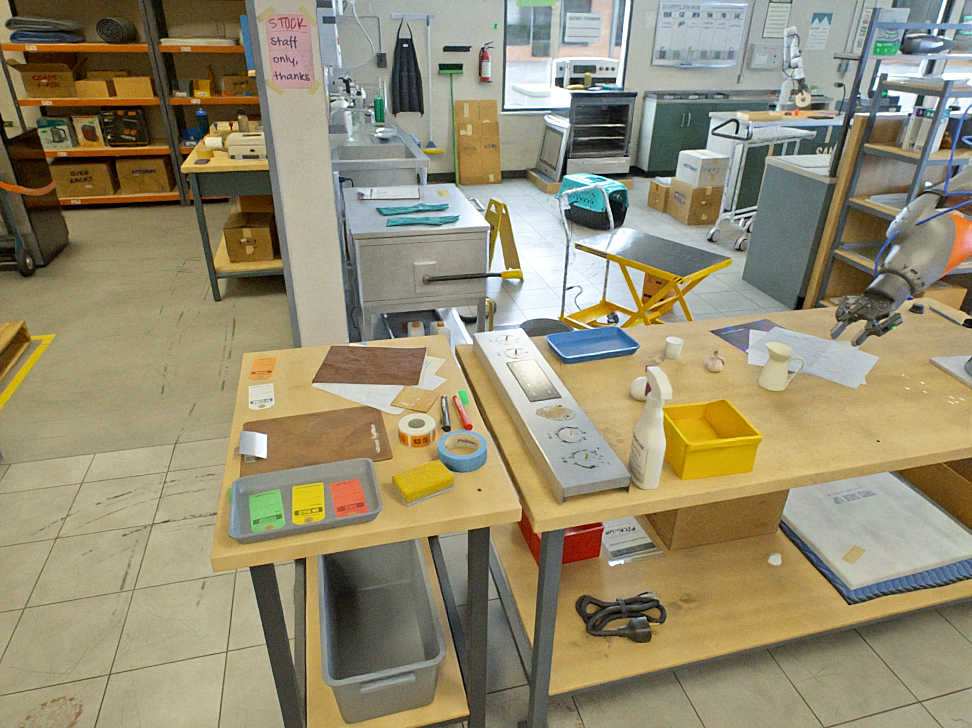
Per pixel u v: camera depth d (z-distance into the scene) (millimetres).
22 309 4186
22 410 3153
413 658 1760
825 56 8024
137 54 6228
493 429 1585
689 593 1981
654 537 2191
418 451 1430
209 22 6254
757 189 6229
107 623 2082
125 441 2946
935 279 1384
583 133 7379
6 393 3285
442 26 6783
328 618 1695
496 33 6947
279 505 1260
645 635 1796
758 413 1668
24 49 5507
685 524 2088
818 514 2261
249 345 3802
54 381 3399
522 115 7425
